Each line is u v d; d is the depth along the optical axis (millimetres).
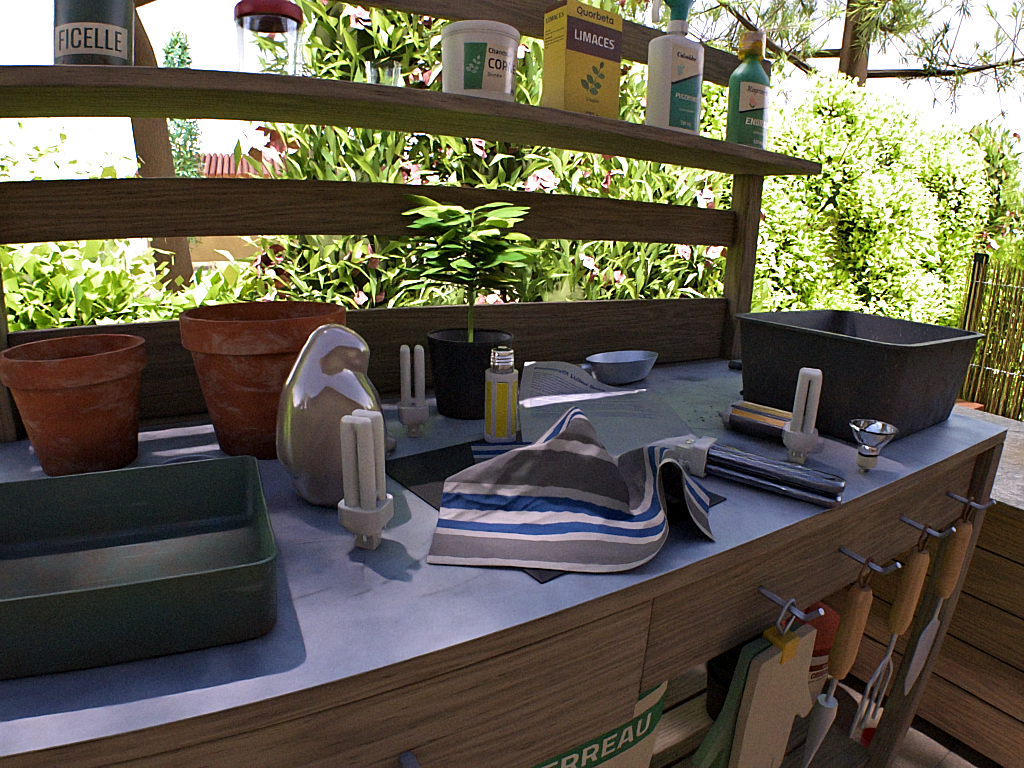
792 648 495
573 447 476
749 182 1068
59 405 476
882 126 2644
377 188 762
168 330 677
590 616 381
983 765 1073
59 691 258
